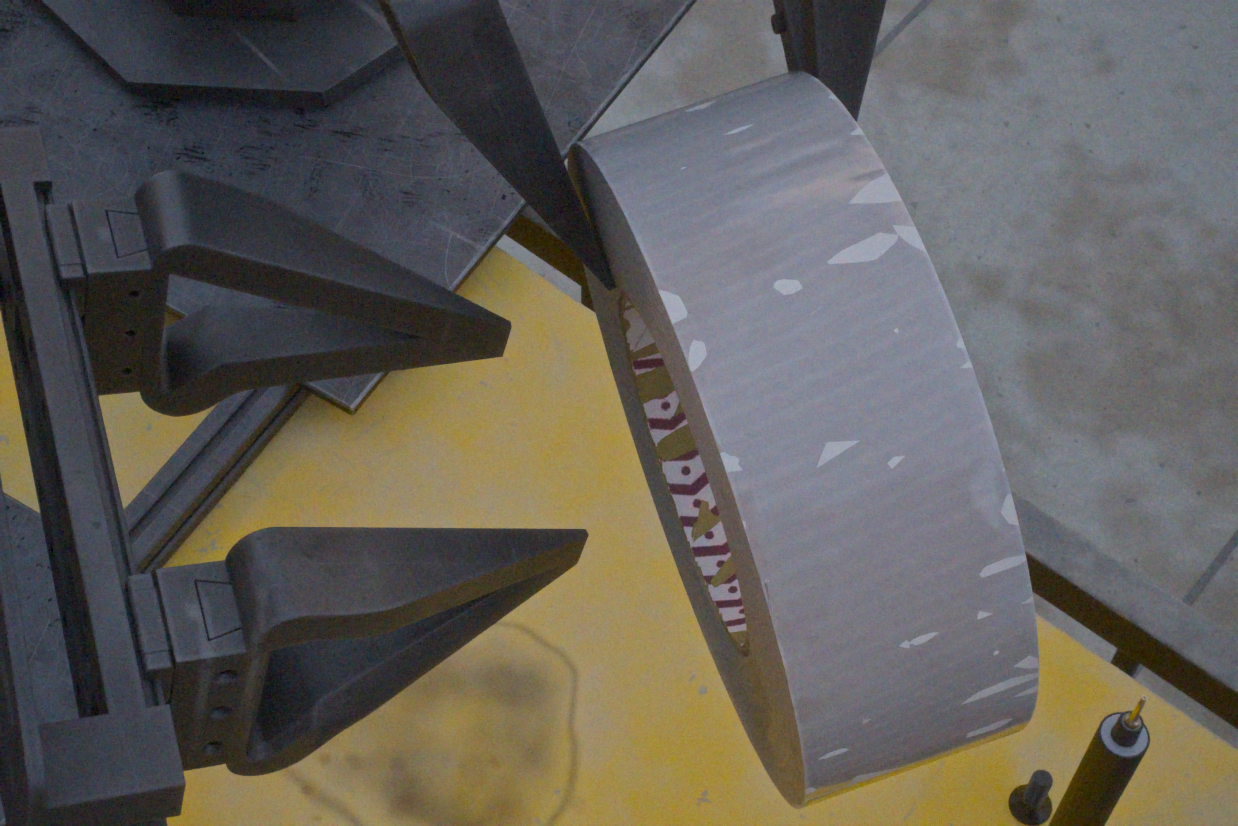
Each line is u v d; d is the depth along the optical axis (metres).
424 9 0.400
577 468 0.854
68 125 0.911
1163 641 0.927
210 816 0.770
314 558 0.365
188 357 0.437
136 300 0.410
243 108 0.918
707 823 0.772
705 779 0.782
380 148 0.908
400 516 0.840
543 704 0.797
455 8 0.400
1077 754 0.790
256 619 0.356
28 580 0.791
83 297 0.405
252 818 0.770
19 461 0.850
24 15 0.944
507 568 0.393
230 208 0.412
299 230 0.420
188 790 0.776
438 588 0.377
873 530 0.374
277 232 0.416
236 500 0.842
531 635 0.812
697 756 0.786
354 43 0.928
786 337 0.374
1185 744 0.794
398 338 0.437
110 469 0.378
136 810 0.342
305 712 0.388
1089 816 0.694
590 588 0.824
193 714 0.367
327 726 0.390
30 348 0.396
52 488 0.399
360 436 0.860
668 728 0.792
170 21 0.933
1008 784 0.783
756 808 0.776
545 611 0.818
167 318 0.890
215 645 0.356
